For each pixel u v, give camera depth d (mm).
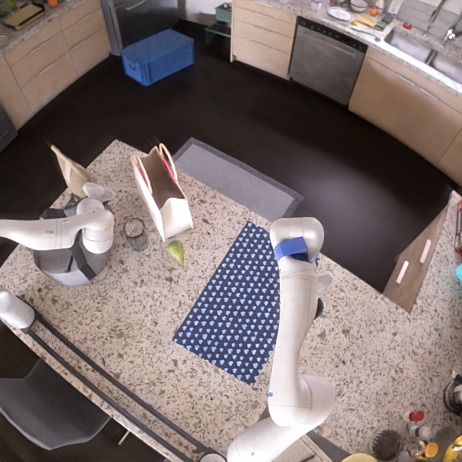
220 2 2889
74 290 1397
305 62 2569
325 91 2749
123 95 2904
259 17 2337
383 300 1379
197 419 1259
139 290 1395
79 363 1315
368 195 2573
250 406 1270
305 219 684
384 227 2493
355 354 1319
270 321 1356
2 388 1265
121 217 1488
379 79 2256
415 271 1724
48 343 1337
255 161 2651
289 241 679
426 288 1393
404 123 2485
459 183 2627
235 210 1492
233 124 2767
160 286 1399
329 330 1346
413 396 1266
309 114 2817
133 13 2641
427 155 2662
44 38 2244
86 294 1392
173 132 2744
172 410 1268
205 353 1324
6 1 2215
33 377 1540
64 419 1448
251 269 1415
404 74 2049
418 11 1979
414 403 1258
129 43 2949
